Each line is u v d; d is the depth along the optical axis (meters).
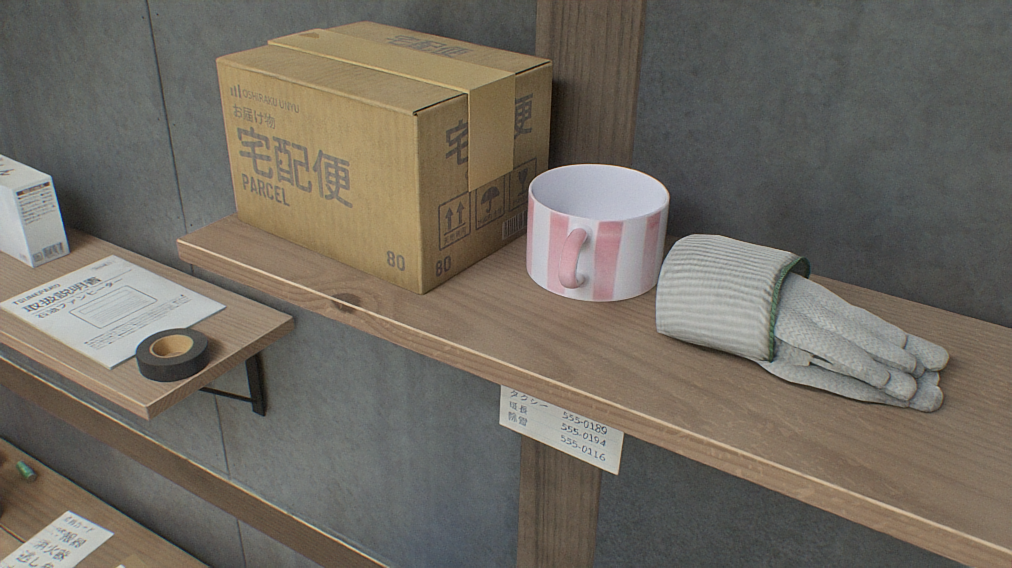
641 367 0.527
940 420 0.488
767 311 0.494
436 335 0.552
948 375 0.527
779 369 0.501
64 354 0.907
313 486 1.116
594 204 0.658
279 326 0.968
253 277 0.626
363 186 0.583
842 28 0.560
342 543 1.132
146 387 0.862
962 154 0.553
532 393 0.526
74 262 1.079
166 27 0.905
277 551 1.236
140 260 1.087
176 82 0.933
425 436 0.954
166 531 1.405
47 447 1.526
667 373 0.522
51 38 1.021
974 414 0.494
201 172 0.973
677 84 0.635
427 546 1.037
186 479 1.289
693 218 0.673
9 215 1.041
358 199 0.591
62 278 1.036
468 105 0.568
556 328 0.562
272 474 1.157
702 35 0.611
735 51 0.603
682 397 0.502
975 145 0.547
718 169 0.646
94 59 0.993
